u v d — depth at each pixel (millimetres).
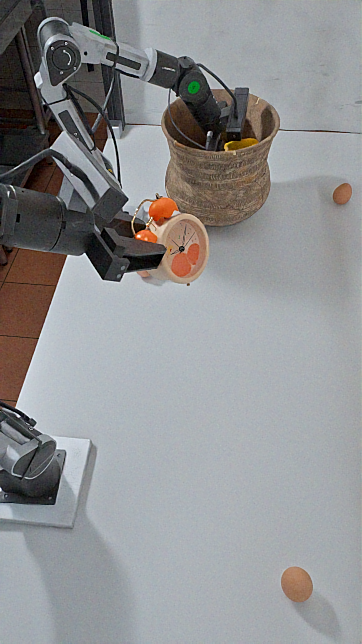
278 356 968
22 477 674
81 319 1034
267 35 1271
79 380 943
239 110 1022
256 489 809
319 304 1048
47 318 1037
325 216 1221
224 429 875
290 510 788
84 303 1061
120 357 973
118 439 867
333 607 704
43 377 948
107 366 961
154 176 1332
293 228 1196
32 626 696
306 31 1251
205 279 1098
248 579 728
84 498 805
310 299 1057
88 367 960
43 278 2341
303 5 1208
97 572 737
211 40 1290
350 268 1111
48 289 2298
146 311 1044
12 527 779
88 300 1066
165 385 933
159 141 1435
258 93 1389
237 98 1037
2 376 2010
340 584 722
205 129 1056
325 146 1405
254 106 1107
